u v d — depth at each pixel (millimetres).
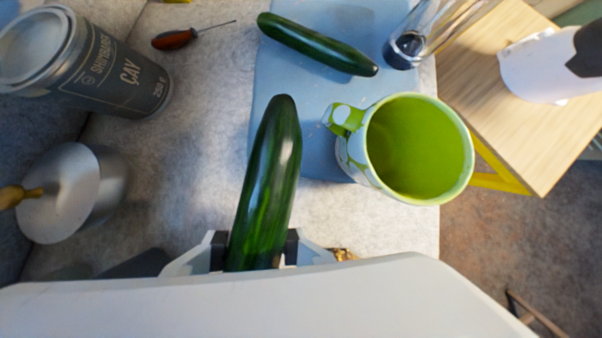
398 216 186
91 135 228
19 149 172
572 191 911
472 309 53
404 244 178
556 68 281
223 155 213
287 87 232
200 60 251
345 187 197
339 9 264
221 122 224
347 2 267
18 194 121
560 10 655
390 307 54
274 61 243
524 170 306
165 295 52
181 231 191
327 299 56
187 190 203
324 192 197
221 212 195
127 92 177
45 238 136
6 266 171
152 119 230
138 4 275
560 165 305
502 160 319
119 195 169
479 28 394
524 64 323
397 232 182
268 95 230
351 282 63
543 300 785
